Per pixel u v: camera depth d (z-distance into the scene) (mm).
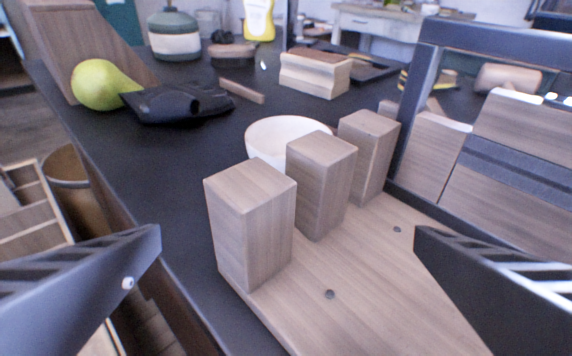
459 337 190
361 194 277
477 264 65
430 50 222
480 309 64
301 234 255
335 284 217
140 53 738
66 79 452
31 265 60
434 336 190
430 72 230
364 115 269
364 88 606
